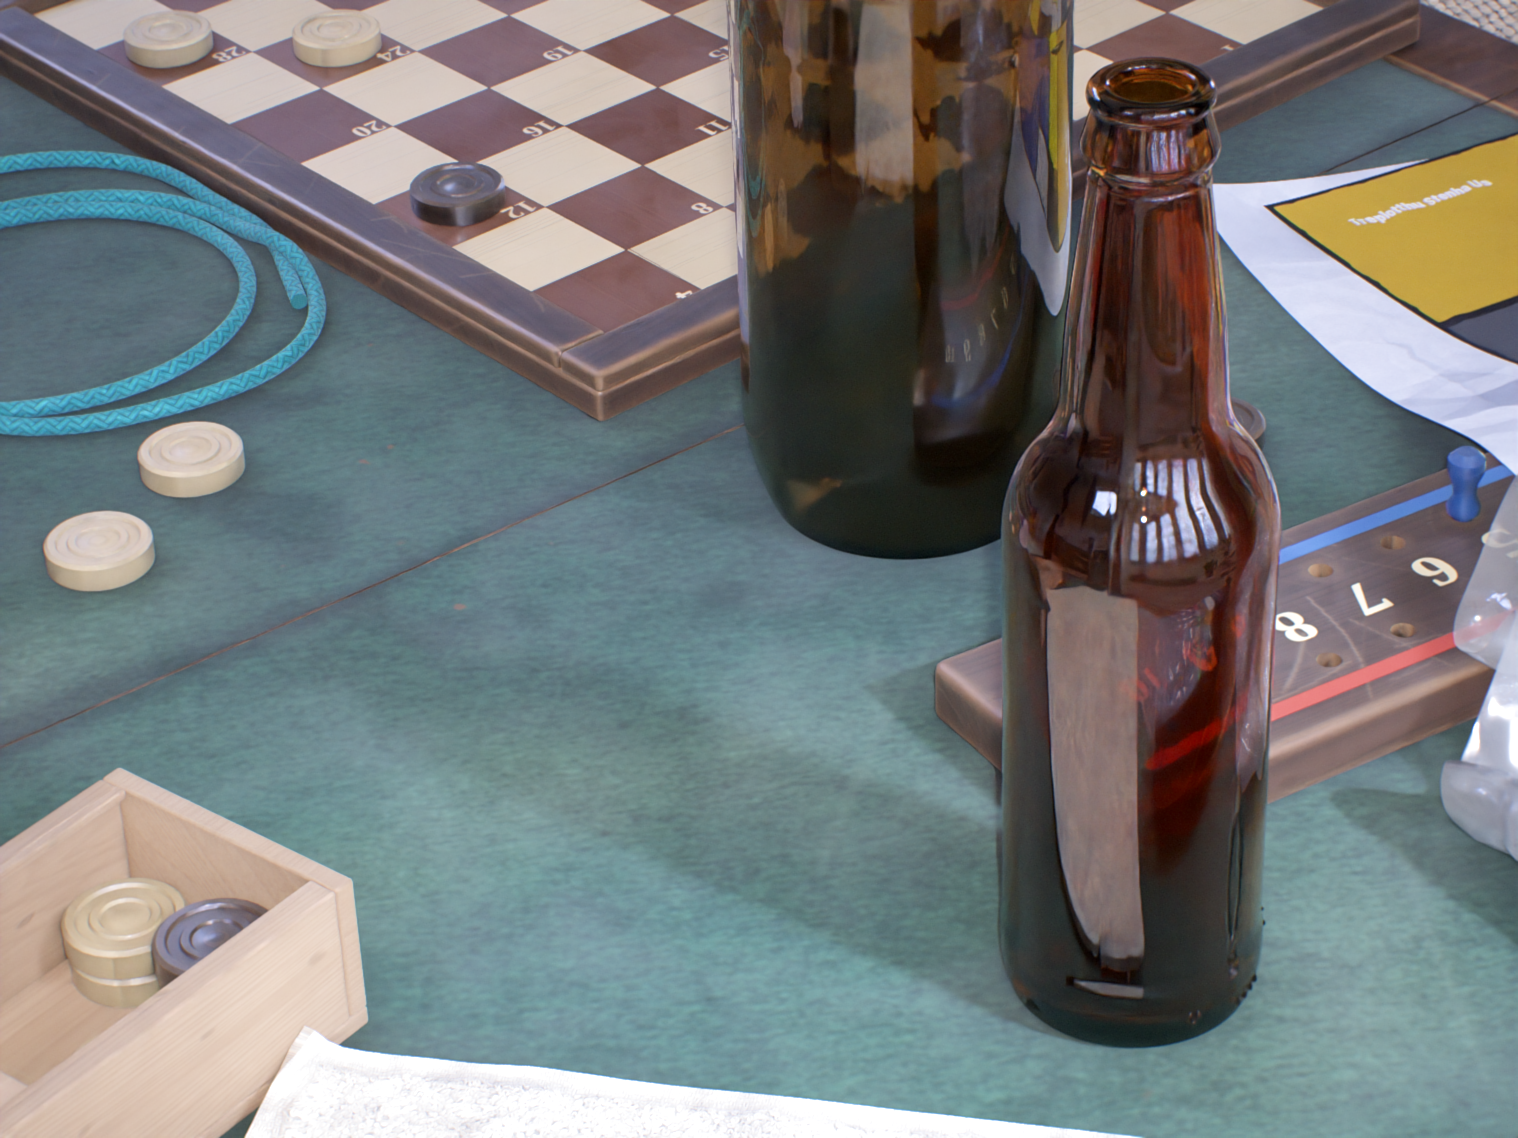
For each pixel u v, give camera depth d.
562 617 1.053
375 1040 0.907
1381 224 1.220
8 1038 0.905
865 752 0.996
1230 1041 0.897
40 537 1.096
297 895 0.886
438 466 1.120
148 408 1.144
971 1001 0.912
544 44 1.329
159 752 1.006
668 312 1.158
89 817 0.915
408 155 1.262
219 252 1.234
